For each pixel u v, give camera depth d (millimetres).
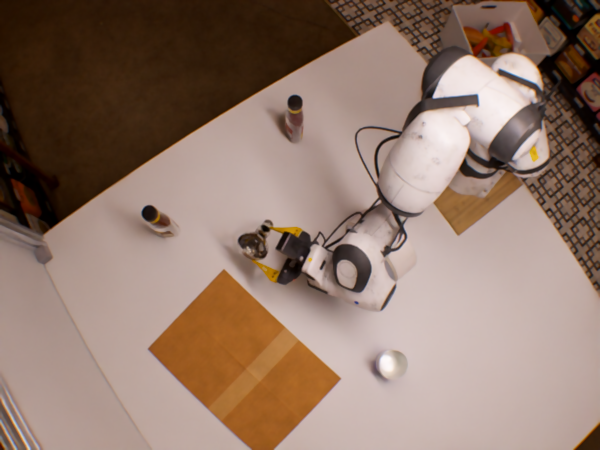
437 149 672
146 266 1231
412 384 1177
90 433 881
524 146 657
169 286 1221
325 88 1364
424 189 723
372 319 1214
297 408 1155
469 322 1217
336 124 1337
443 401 1167
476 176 1174
